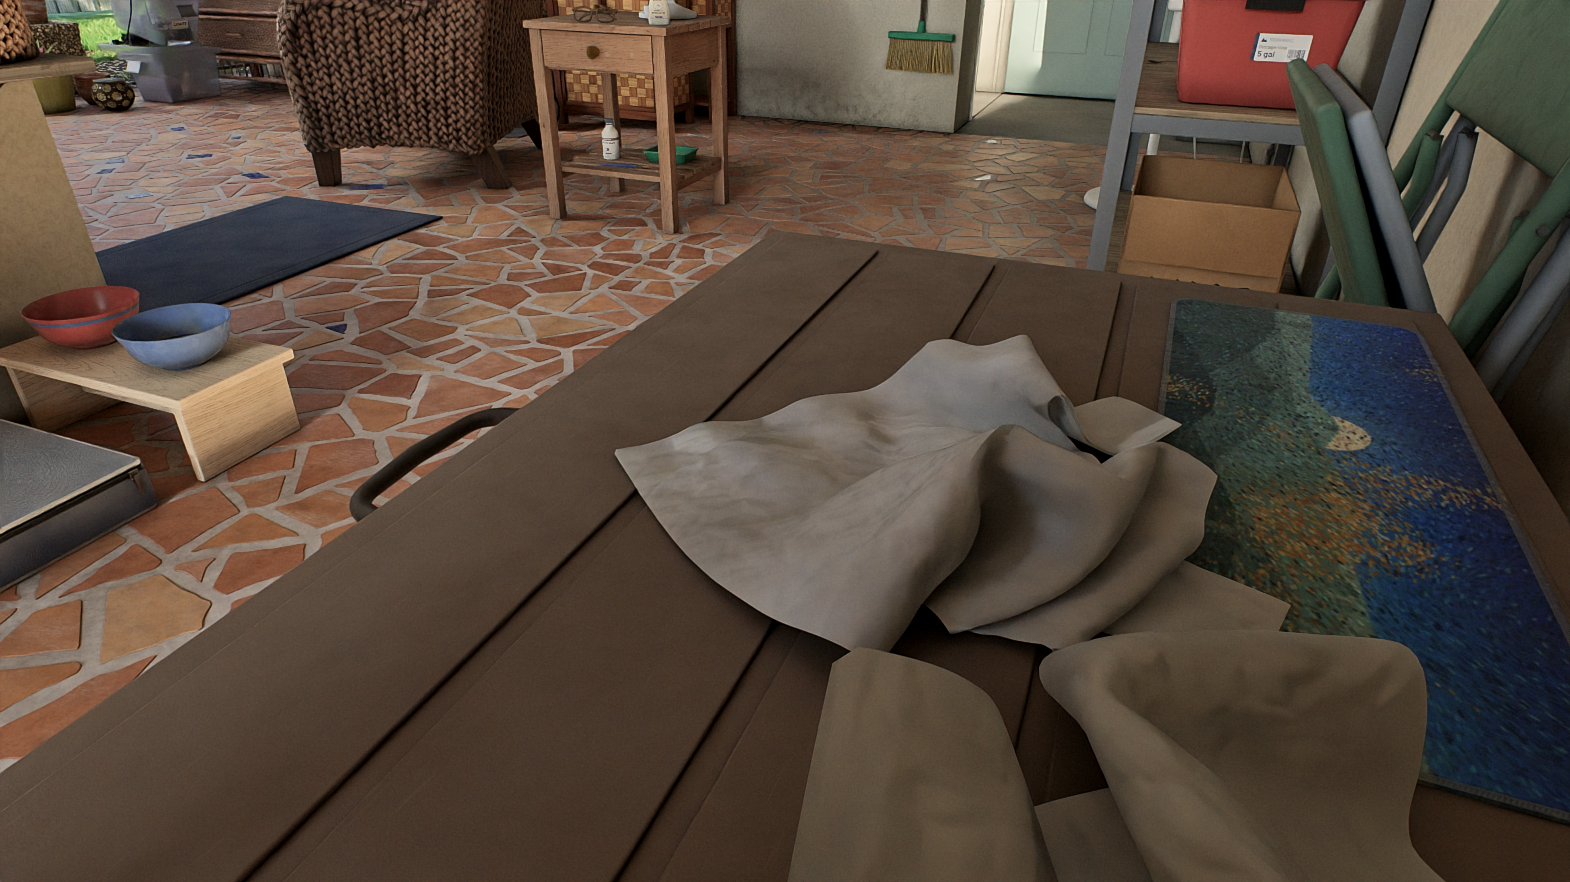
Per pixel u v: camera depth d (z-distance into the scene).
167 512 1.435
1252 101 1.671
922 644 0.368
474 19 2.914
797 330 0.655
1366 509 0.454
